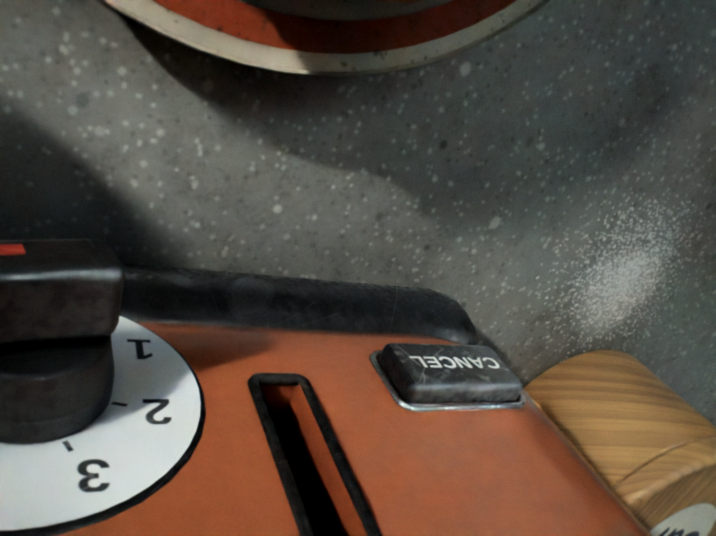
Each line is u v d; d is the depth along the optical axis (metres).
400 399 0.123
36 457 0.084
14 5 0.126
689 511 0.220
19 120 0.138
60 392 0.085
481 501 0.104
